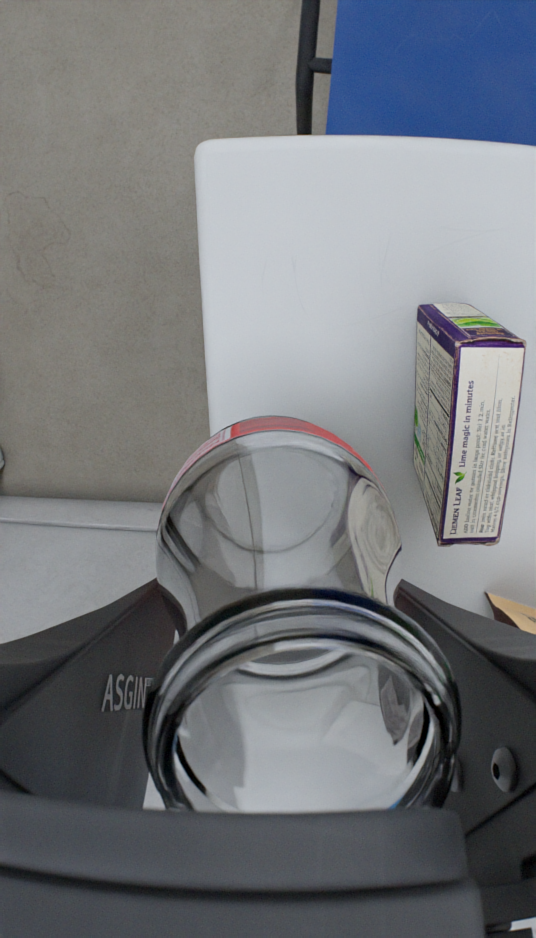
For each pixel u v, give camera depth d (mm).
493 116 423
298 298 247
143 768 105
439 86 416
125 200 911
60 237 951
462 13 384
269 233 235
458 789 74
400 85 419
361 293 242
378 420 269
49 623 853
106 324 1021
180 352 1032
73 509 1168
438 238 227
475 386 183
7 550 1045
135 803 98
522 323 239
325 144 215
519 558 297
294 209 229
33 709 59
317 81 790
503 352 176
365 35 400
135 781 98
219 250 240
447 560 302
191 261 952
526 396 254
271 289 246
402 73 414
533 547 292
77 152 877
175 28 767
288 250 237
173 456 1134
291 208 229
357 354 255
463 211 220
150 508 1166
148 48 786
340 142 214
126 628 96
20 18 767
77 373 1073
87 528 1119
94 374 1070
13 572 979
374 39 401
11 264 982
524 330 240
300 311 249
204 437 1107
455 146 209
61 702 67
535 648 67
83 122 852
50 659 66
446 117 428
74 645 76
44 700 62
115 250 954
